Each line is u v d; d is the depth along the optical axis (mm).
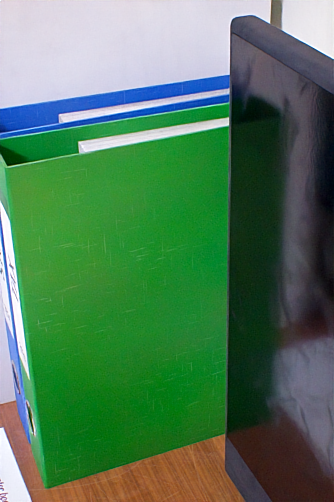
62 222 690
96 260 719
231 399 656
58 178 672
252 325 591
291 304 530
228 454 688
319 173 466
